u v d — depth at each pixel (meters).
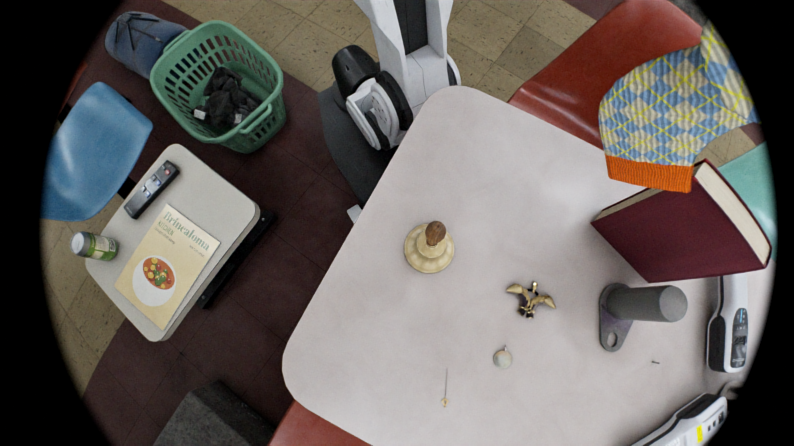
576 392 0.475
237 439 0.944
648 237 0.436
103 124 0.888
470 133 0.564
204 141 1.090
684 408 0.452
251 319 1.207
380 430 0.463
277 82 1.226
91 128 0.893
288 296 1.227
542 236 0.526
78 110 0.894
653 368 0.481
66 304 1.202
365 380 0.478
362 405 0.471
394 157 0.554
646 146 0.225
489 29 1.495
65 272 1.233
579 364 0.484
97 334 1.181
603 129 0.241
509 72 1.442
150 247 0.800
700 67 0.148
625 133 0.228
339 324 0.495
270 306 1.218
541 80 0.843
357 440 0.726
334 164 1.341
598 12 1.537
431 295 0.505
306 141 1.363
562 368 0.483
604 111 0.226
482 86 1.424
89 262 0.794
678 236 0.386
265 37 1.482
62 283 1.222
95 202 0.826
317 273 1.246
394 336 0.492
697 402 0.448
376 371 0.481
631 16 0.619
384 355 0.486
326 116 1.200
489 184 0.545
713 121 0.172
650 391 0.473
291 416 0.720
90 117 0.895
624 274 0.514
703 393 0.462
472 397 0.474
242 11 1.521
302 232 1.280
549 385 0.477
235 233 0.814
